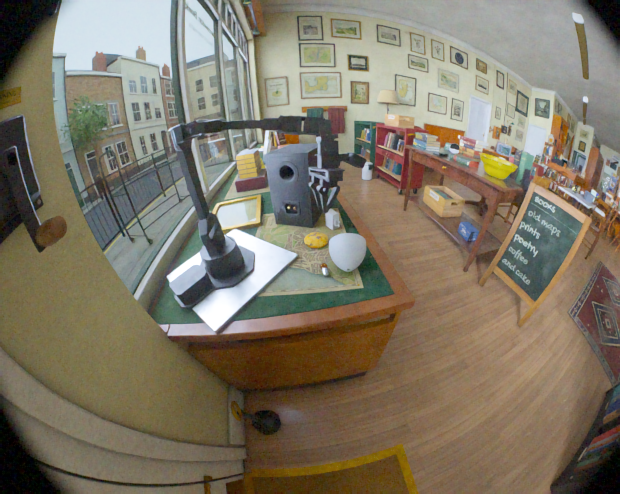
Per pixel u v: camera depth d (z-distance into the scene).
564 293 0.951
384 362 0.908
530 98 3.297
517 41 1.278
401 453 0.517
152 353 0.337
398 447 0.544
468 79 3.167
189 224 0.850
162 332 0.403
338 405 0.747
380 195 2.614
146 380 0.279
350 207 0.952
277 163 0.682
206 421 0.431
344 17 2.269
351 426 0.658
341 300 0.514
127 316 0.291
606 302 0.603
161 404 0.289
